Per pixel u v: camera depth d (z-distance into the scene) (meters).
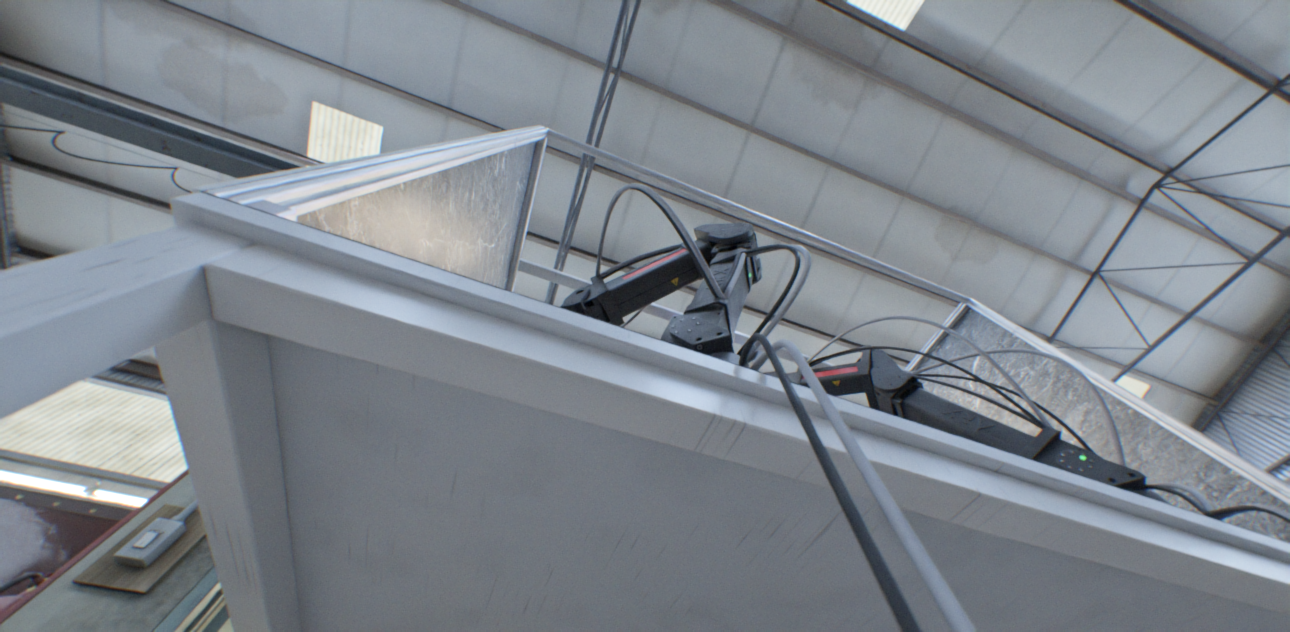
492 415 0.296
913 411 0.695
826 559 0.386
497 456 0.317
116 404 4.993
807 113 5.141
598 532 0.365
